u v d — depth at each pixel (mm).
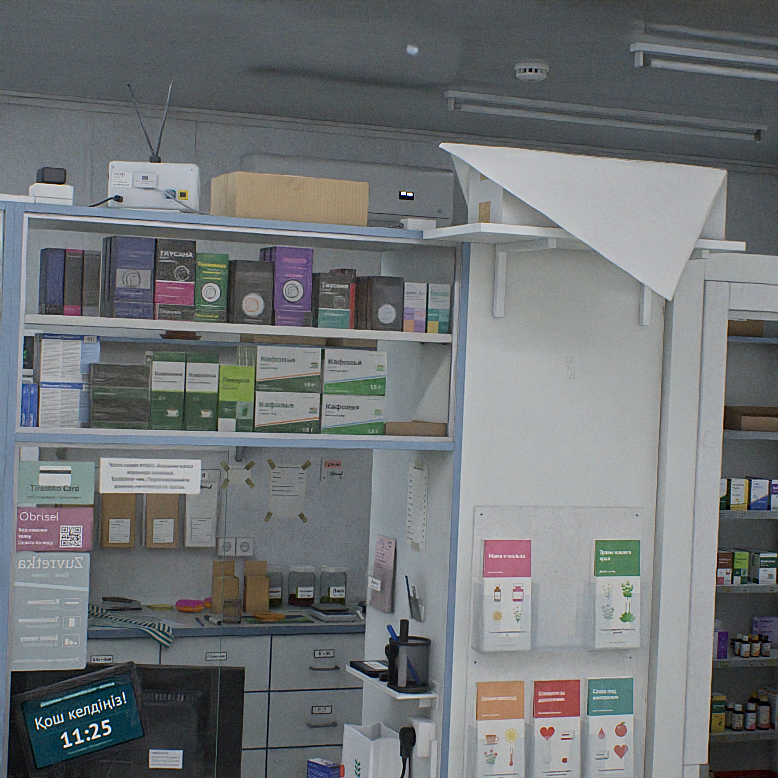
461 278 3207
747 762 7221
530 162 2952
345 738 3465
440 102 5850
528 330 3261
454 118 6224
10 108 6019
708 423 3372
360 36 4702
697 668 3381
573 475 3307
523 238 3047
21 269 2906
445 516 3241
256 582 6169
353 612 6191
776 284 3428
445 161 6636
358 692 6035
